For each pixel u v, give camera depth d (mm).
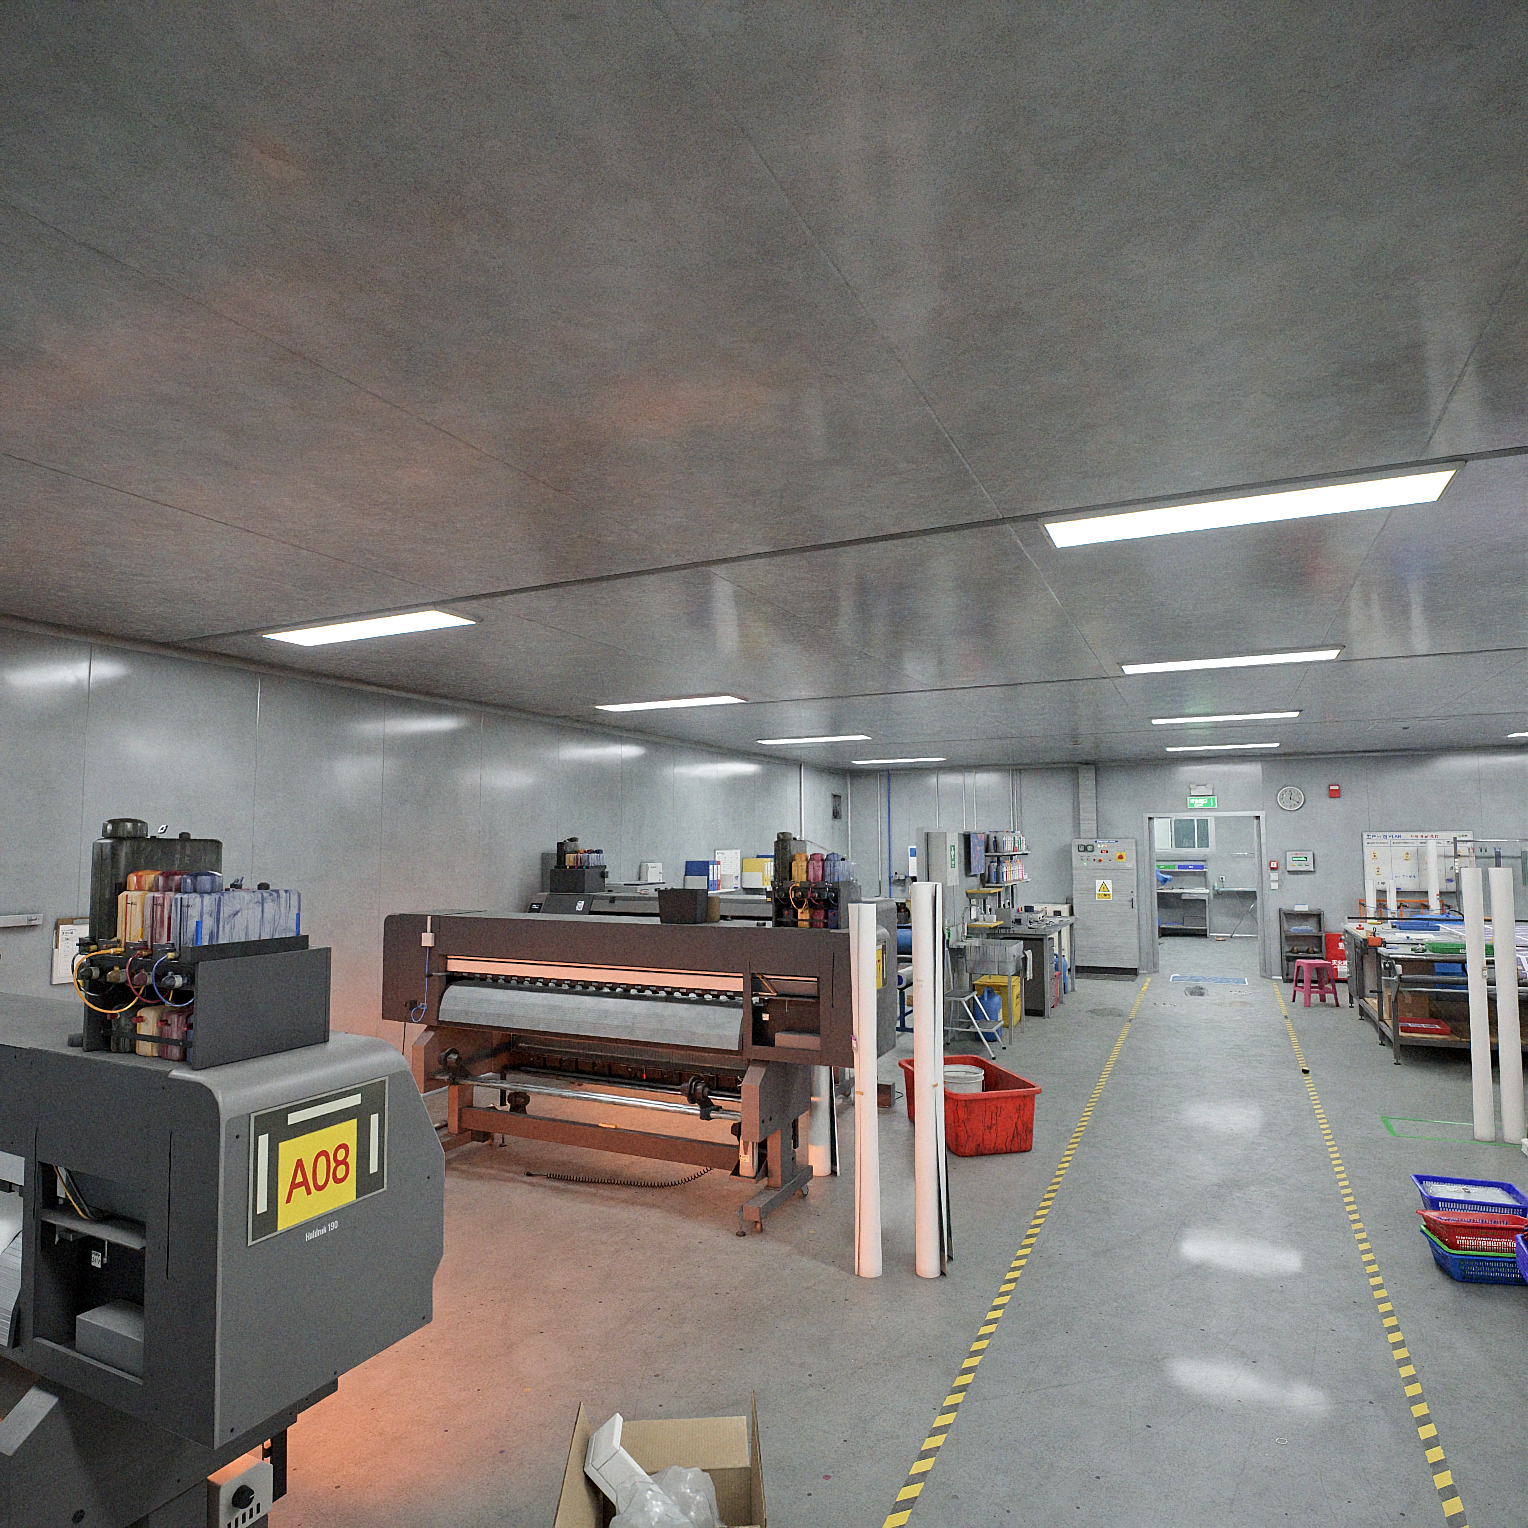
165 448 2589
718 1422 2448
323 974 1874
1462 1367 3130
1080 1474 2640
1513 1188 4364
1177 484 2906
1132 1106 6377
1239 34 1260
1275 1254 4049
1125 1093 6710
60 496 2933
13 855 4468
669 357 2135
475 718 7388
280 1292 1644
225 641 5081
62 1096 1755
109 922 1751
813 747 10980
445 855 7043
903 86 1358
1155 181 1556
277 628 4779
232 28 1240
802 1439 2818
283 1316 1647
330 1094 1756
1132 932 12610
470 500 3020
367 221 1648
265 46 1271
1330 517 3200
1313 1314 3521
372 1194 1832
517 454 2665
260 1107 1628
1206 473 2818
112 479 2803
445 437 2547
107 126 1408
